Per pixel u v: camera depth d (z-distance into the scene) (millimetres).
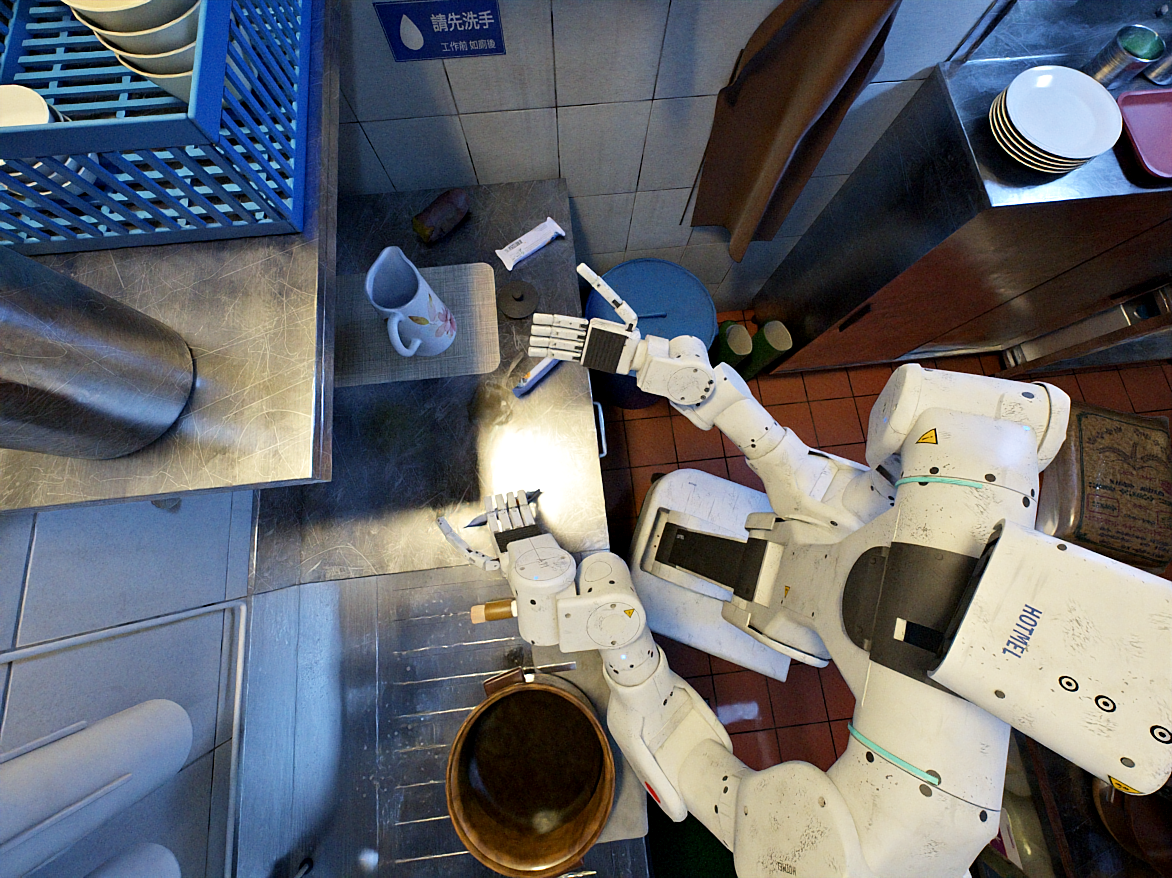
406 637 797
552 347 689
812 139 929
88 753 375
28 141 294
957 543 368
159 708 450
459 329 934
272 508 763
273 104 380
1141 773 223
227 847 593
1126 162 815
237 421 365
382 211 999
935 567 368
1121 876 1022
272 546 753
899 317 1290
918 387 449
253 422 365
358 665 785
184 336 382
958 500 379
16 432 280
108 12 321
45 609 436
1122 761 227
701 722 601
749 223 1095
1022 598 269
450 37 728
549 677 749
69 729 386
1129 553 1600
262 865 660
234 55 337
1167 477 1637
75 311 287
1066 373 1843
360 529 839
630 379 1350
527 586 498
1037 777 1090
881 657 374
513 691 699
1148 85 857
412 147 926
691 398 670
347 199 1005
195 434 362
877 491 592
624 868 722
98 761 376
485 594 815
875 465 537
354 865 718
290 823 727
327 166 436
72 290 293
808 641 626
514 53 765
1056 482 1692
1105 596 255
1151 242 1045
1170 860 1011
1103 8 898
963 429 414
